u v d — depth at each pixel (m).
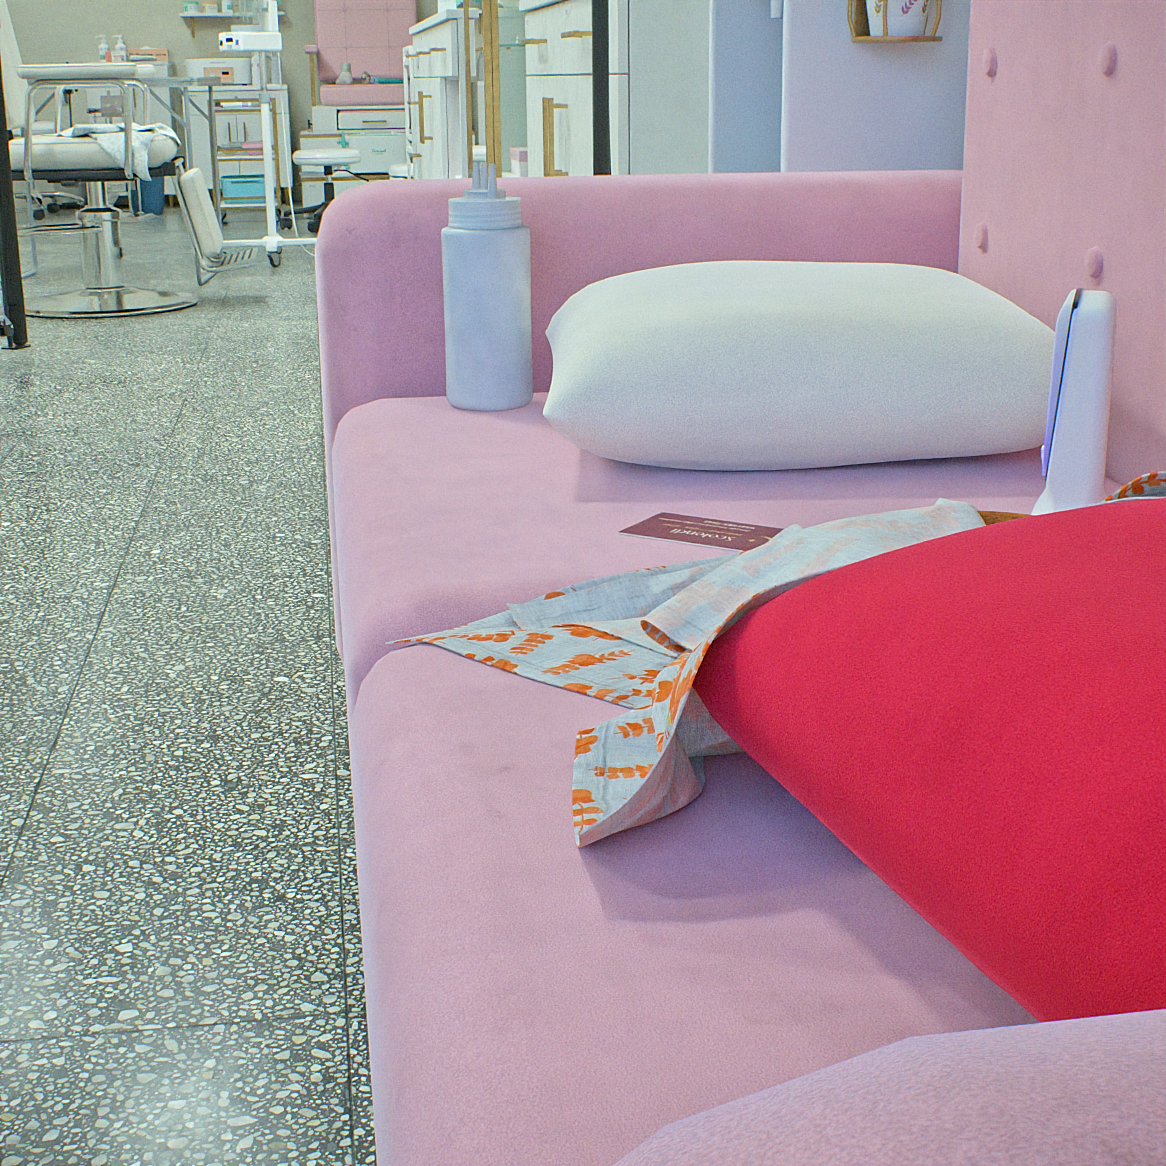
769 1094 0.158
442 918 0.510
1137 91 1.034
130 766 1.740
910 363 1.002
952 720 0.430
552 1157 0.389
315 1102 1.164
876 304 1.036
